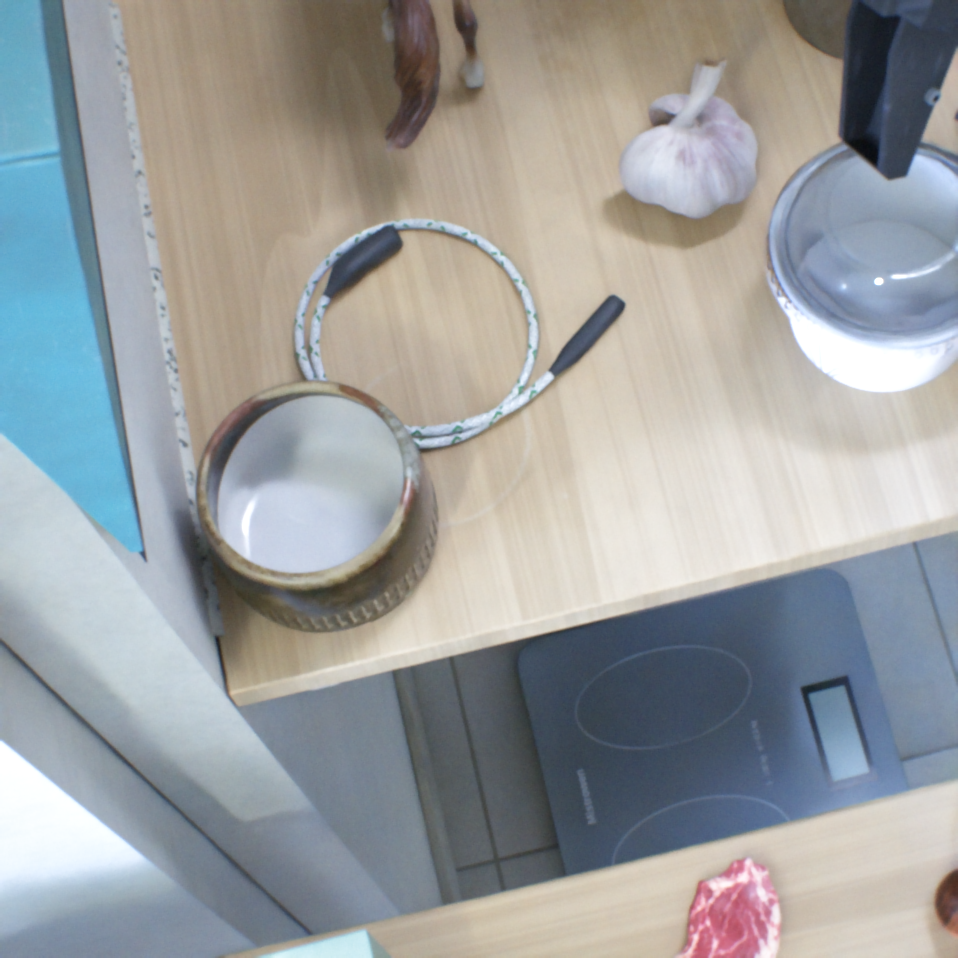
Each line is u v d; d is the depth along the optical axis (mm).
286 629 805
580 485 814
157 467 771
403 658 801
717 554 796
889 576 1683
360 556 748
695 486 808
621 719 1635
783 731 1616
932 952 844
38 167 403
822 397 817
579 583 798
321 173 884
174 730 823
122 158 865
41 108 405
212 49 916
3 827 761
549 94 886
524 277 853
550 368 828
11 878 828
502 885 1621
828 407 815
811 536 795
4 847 785
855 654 1633
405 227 866
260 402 779
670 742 1623
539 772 1654
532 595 799
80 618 694
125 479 541
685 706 1633
